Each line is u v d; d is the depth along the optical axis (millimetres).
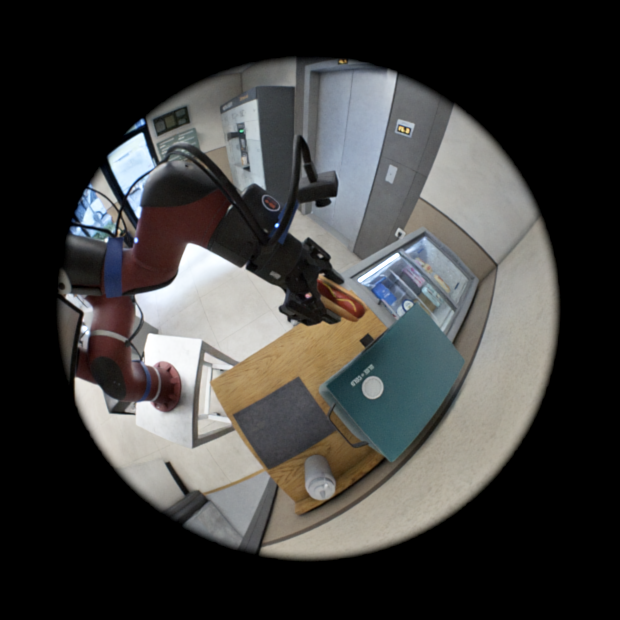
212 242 163
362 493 251
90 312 599
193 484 751
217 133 1764
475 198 603
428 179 809
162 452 845
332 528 164
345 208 1841
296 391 474
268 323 1544
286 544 136
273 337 1483
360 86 587
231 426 750
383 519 135
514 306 317
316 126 1260
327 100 895
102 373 172
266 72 743
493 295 539
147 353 529
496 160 314
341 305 278
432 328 337
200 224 145
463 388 338
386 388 277
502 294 449
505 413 138
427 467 203
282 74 717
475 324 558
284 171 1849
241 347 1424
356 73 475
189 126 1332
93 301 197
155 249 148
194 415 456
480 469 96
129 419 910
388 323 655
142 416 396
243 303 1633
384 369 294
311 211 2401
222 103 1278
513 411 121
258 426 416
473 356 409
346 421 345
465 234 813
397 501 165
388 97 504
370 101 677
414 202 1028
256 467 941
